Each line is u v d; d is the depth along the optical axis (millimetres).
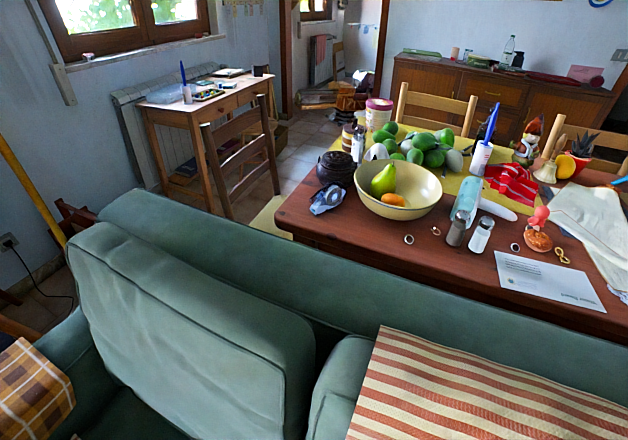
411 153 900
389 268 733
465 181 785
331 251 787
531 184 835
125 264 411
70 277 1463
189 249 564
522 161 925
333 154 807
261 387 337
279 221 715
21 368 528
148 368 460
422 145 902
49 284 1416
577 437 234
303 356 348
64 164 1422
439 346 334
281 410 345
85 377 584
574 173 913
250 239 586
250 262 536
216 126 2400
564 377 360
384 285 501
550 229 699
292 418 360
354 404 284
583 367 370
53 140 1342
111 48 1570
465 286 585
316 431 335
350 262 559
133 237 477
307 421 727
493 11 2032
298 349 346
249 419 376
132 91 1610
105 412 613
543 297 527
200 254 554
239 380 348
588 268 588
